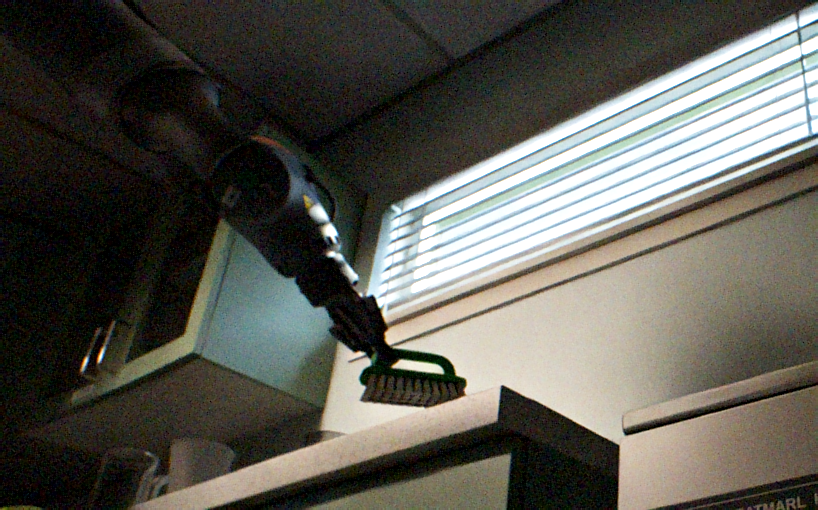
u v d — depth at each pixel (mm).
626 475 635
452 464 711
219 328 1661
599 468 791
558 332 1577
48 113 2254
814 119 1496
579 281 1605
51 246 2699
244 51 2076
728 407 619
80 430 1902
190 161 976
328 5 1970
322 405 1857
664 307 1466
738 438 597
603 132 1802
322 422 1846
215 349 1642
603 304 1547
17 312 2180
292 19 1998
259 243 1054
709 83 1692
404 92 2243
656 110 1731
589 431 790
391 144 2196
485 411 684
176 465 958
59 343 1972
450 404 709
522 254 1744
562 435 749
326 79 2185
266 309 1777
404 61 2152
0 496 2277
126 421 1869
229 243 1727
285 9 1970
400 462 744
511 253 1809
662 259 1516
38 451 2003
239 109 2256
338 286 1090
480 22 2057
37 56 954
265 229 1040
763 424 592
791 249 1374
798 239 1375
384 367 1113
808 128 1459
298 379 1814
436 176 2007
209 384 1723
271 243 1050
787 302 1334
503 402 685
